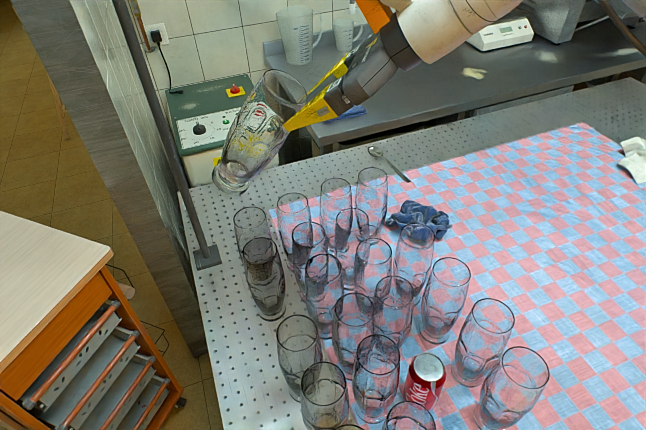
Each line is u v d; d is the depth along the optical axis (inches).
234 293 37.88
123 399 50.83
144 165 47.97
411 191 46.89
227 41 70.25
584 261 39.15
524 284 37.52
